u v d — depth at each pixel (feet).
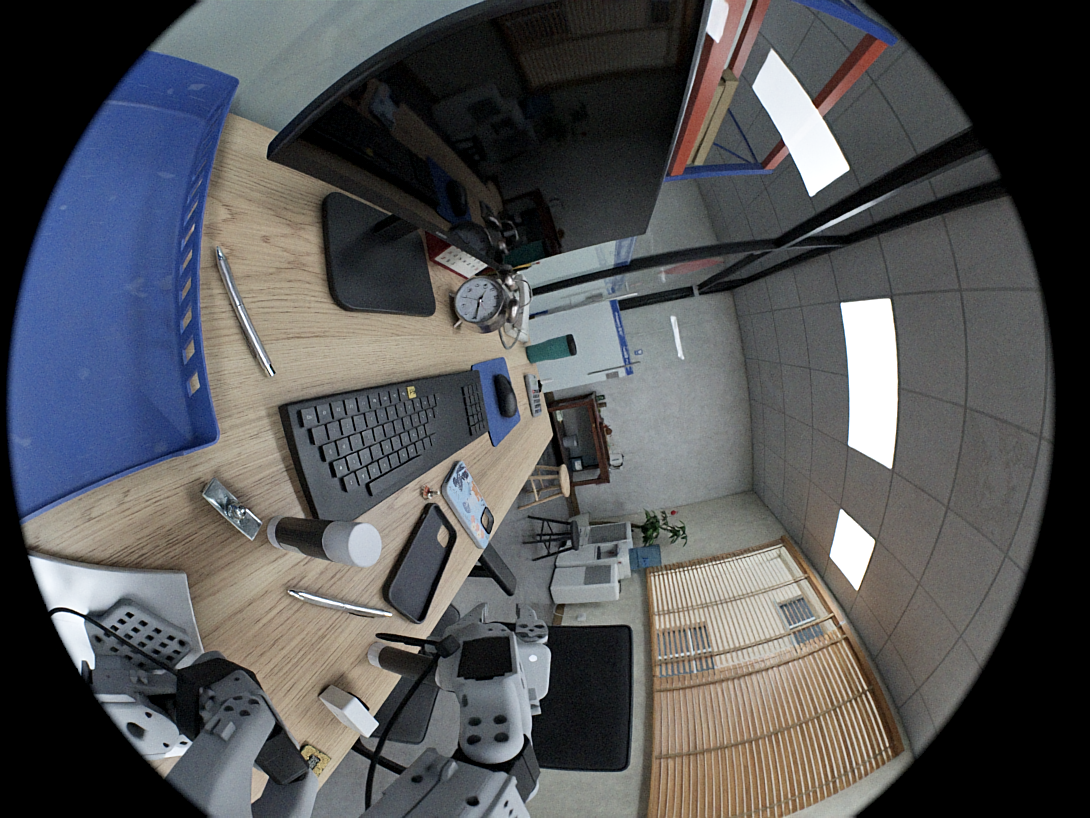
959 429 1.623
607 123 0.649
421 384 1.421
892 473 3.667
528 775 0.196
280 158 0.419
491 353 2.548
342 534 0.514
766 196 6.476
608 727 1.444
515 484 2.488
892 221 2.196
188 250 0.359
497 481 2.172
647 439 14.276
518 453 2.705
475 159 0.745
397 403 1.233
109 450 0.208
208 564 0.404
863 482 4.812
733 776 2.070
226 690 0.165
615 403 14.318
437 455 1.480
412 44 0.273
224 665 0.216
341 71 0.573
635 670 6.431
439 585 1.277
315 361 0.905
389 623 0.918
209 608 0.353
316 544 0.526
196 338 0.380
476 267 2.186
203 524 0.428
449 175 0.796
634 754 3.764
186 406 0.434
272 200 0.689
